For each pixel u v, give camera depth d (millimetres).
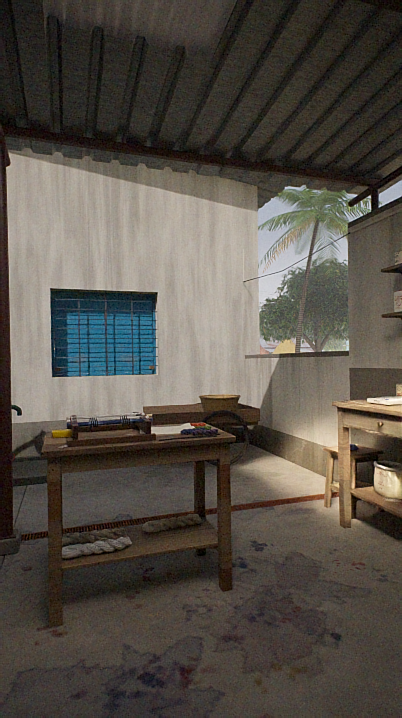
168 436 2030
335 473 3766
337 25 1949
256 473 4079
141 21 1943
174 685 1446
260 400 5187
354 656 1572
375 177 3402
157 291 5251
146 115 2523
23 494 3561
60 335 5090
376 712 1329
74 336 5141
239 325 5599
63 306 5102
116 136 2747
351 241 3503
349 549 2438
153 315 5405
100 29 1954
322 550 2429
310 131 2778
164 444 1897
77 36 1953
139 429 2254
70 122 2564
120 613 1857
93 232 5010
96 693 1419
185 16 1913
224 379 5530
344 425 2715
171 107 2459
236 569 2224
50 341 4857
